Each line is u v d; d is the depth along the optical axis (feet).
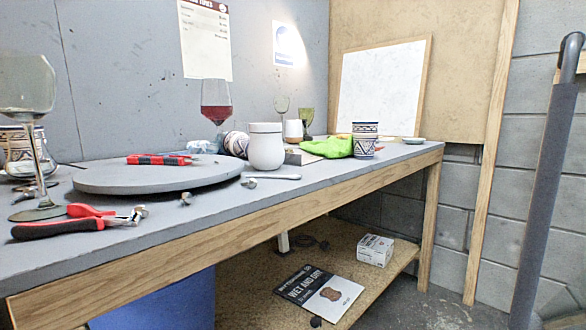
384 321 3.912
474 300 4.335
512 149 3.698
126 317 1.635
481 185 3.836
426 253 4.380
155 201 1.441
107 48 2.662
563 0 3.152
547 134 1.958
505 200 3.848
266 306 3.139
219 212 1.291
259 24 3.948
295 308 3.104
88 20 2.527
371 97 4.643
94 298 0.955
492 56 3.580
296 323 2.884
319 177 1.948
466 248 4.298
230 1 3.559
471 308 4.160
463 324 3.849
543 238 2.068
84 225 1.071
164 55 3.056
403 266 3.958
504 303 4.064
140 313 1.650
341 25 5.014
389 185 5.023
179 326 1.817
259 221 1.490
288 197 1.640
